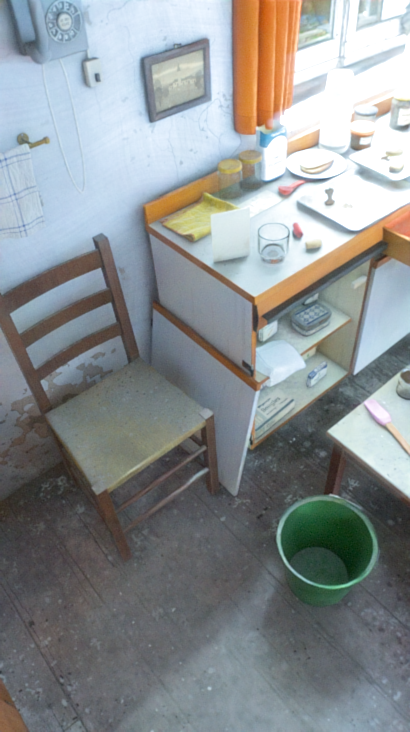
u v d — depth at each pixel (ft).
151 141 5.098
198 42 4.739
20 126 4.217
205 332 5.656
